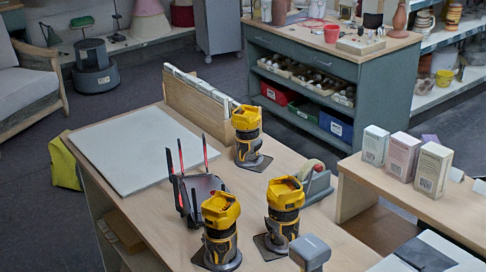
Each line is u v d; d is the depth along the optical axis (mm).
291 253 1035
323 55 2980
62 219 2890
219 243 1181
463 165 3158
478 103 3888
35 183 3232
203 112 1814
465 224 1031
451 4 3638
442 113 3776
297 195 1187
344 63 2856
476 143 3378
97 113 4083
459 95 3821
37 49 3813
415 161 1144
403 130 3342
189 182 1508
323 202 1451
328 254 1031
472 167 3134
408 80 3129
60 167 3100
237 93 4282
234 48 4937
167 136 1813
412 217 2745
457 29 3661
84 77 4324
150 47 5123
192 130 1872
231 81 4514
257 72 3685
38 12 4844
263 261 1254
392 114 3178
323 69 3023
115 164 1664
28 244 2715
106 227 2010
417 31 3459
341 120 3472
